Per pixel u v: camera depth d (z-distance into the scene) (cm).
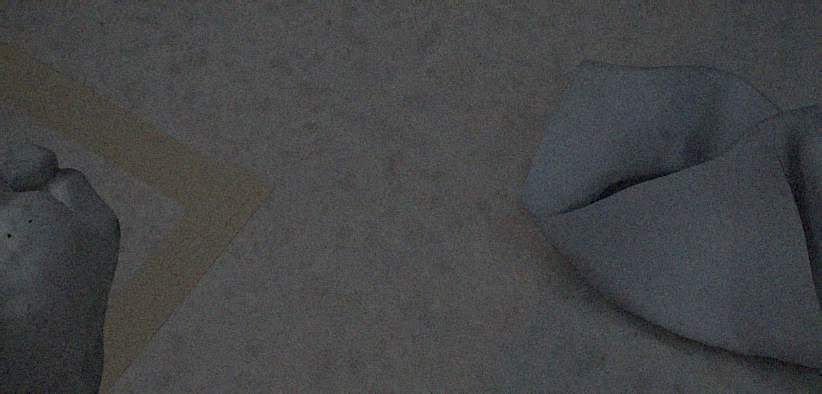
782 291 48.0
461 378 50.8
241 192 54.7
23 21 59.1
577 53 56.7
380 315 52.1
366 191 54.5
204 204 54.6
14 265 31.0
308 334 51.9
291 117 56.2
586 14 57.6
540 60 56.7
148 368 51.7
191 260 53.6
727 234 49.2
